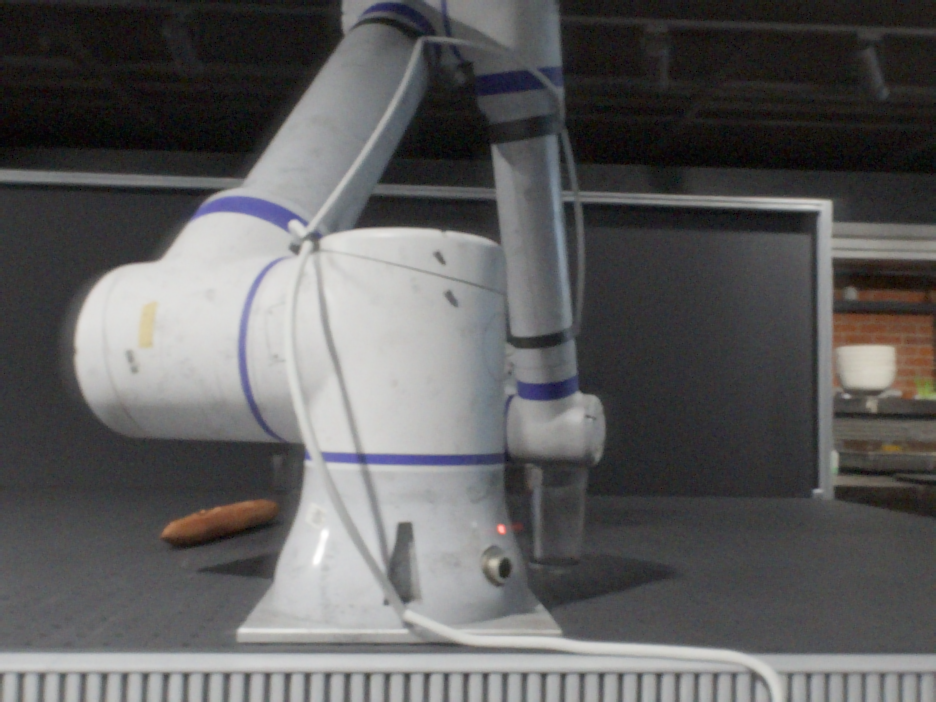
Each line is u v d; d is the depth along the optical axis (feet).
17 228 6.221
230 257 2.610
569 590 2.786
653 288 6.511
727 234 6.578
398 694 1.937
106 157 18.598
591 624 2.327
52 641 2.047
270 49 13.330
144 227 6.283
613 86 14.545
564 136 4.017
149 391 2.507
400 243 2.248
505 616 2.244
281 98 15.391
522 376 4.209
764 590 2.852
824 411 6.471
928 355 22.786
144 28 12.686
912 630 2.344
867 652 2.112
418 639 2.083
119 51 14.906
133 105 15.975
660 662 2.010
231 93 15.200
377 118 3.324
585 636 2.196
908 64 13.397
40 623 2.217
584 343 6.447
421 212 6.428
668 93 14.810
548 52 3.791
